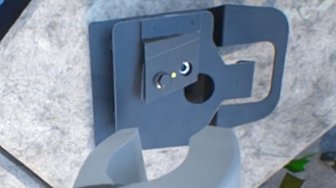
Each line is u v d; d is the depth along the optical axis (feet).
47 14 1.210
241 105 1.161
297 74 1.245
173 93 1.115
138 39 1.059
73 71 1.279
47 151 1.408
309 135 1.330
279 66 1.110
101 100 1.298
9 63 1.279
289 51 1.215
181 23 1.019
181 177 0.484
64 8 1.200
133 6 1.187
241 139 1.345
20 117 1.358
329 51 1.210
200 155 0.521
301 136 1.333
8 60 1.275
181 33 1.028
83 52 1.251
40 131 1.377
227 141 0.552
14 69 1.287
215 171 0.472
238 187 0.507
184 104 1.127
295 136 1.334
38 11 1.208
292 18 1.175
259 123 1.319
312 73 1.241
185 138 1.169
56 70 1.282
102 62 1.246
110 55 1.236
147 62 1.025
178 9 1.182
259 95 1.277
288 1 1.157
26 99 1.330
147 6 1.184
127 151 0.652
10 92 1.321
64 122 1.357
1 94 1.325
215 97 1.114
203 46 1.058
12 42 1.250
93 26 1.203
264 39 1.082
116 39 1.062
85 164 0.603
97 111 1.314
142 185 0.498
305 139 1.336
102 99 1.296
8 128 1.377
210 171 0.476
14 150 1.419
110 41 1.218
